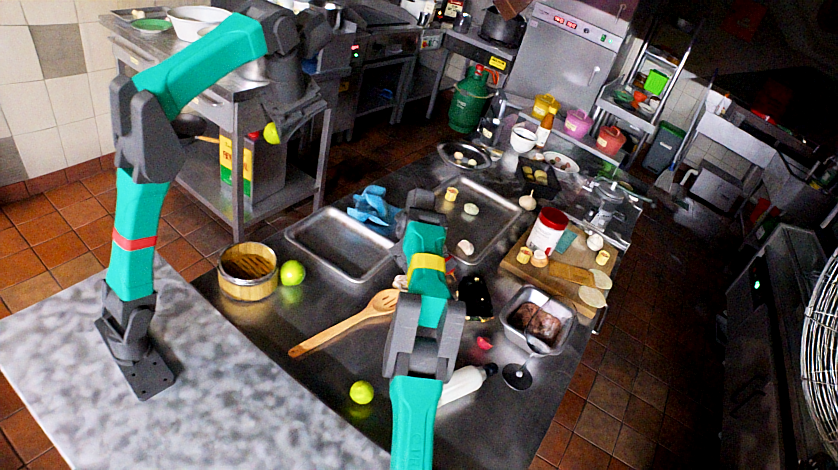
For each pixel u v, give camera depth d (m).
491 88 3.867
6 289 1.476
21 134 1.723
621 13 2.688
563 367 0.975
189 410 0.619
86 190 2.046
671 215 3.880
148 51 1.619
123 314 0.566
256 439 0.622
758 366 1.871
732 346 2.290
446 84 4.126
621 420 1.910
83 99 1.902
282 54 0.603
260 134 1.856
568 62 3.025
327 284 0.974
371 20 2.868
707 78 4.443
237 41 0.529
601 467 1.688
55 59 1.699
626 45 3.047
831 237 2.212
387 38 2.844
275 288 0.913
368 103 3.274
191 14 1.795
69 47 1.725
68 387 0.571
